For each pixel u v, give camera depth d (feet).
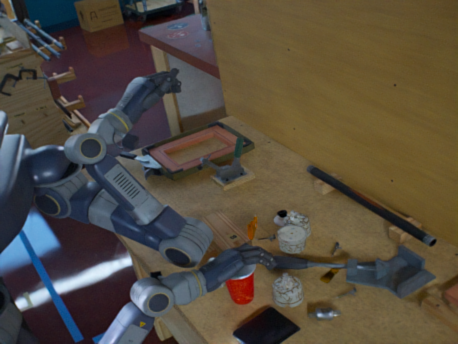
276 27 5.118
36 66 10.426
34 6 20.697
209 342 3.736
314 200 5.019
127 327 3.283
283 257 4.223
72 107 11.720
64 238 9.664
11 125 10.702
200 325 3.881
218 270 3.546
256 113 6.194
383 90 4.240
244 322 3.858
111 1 20.668
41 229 9.981
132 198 3.589
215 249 4.410
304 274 4.206
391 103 4.225
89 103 14.787
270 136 6.144
